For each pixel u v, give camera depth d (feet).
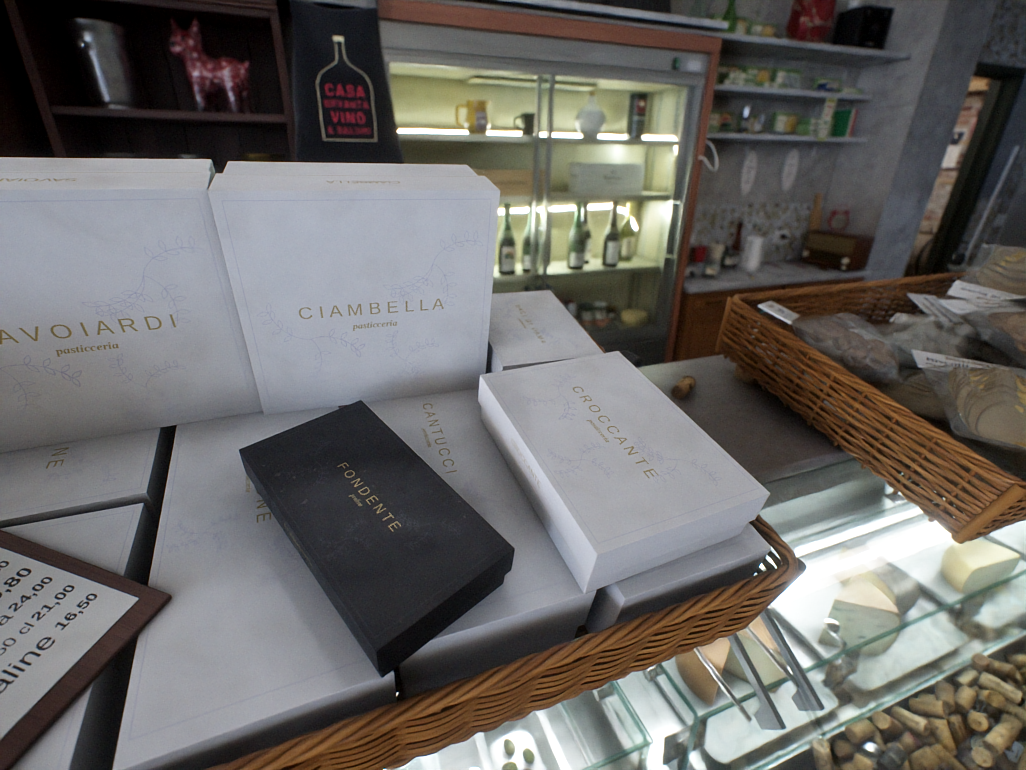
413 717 0.920
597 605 1.242
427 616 0.917
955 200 12.858
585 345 1.703
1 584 1.004
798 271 9.949
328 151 5.607
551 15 6.163
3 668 0.885
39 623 0.950
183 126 6.404
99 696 0.906
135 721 0.850
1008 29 10.816
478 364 1.637
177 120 5.574
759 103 9.306
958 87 9.241
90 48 5.034
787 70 9.069
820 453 2.111
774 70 9.031
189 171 1.217
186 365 1.342
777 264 10.599
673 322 8.794
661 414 1.401
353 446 1.240
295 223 1.210
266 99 6.553
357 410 1.352
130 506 1.195
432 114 7.222
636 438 1.308
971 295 2.714
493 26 5.981
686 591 1.221
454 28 5.878
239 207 1.152
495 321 1.783
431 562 0.997
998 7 10.479
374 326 1.439
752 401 2.562
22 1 4.749
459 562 1.002
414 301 1.432
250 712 0.874
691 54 7.045
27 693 0.857
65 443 1.339
